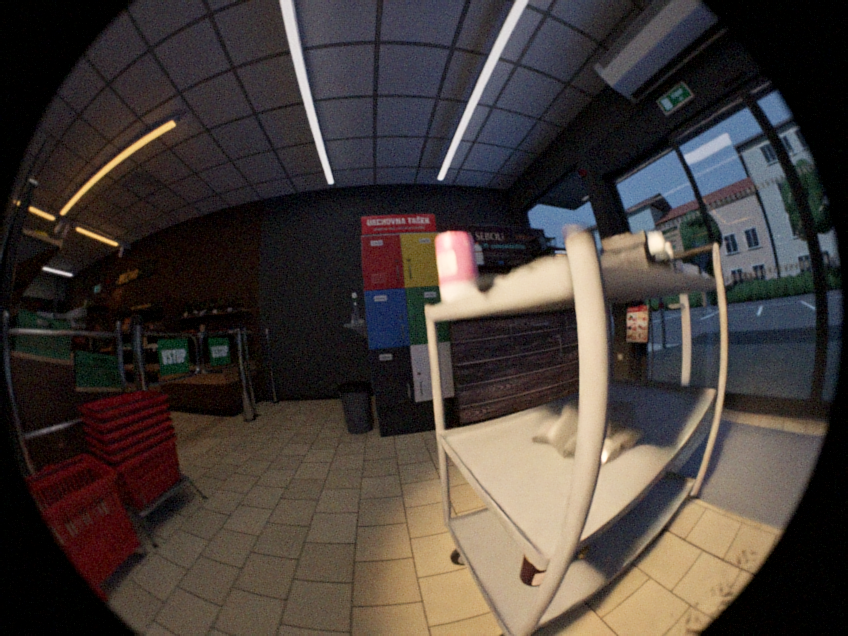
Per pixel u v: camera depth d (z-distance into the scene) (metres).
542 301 0.200
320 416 2.259
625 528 0.315
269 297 2.883
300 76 1.091
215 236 2.774
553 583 0.124
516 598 0.244
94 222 1.254
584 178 1.924
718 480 0.288
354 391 1.793
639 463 0.265
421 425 1.789
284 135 1.842
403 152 2.526
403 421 1.771
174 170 1.575
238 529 0.584
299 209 3.009
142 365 0.777
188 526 0.464
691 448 0.594
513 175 3.081
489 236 2.439
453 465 1.244
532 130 2.063
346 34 0.876
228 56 0.684
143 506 0.327
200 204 2.456
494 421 0.616
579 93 1.342
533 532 0.216
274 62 0.942
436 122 2.033
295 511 0.809
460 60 1.218
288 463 1.272
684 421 0.301
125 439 0.382
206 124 1.245
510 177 3.141
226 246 2.803
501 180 3.239
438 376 0.597
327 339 2.974
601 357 0.137
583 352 0.148
